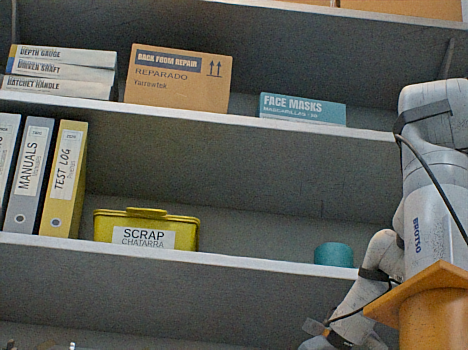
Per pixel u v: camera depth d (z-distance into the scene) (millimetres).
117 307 2370
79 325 2437
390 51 2721
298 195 2608
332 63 2765
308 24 2668
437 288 1354
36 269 2276
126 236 2305
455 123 1525
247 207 2657
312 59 2759
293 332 2403
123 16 2687
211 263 2223
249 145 2479
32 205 2288
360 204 2620
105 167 2573
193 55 2585
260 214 2667
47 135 2391
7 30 2748
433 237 1408
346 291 2266
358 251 2631
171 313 2374
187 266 2232
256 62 2779
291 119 2574
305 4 2650
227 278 2257
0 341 2420
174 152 2515
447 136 1536
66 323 2434
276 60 2770
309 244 2631
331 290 2266
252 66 2791
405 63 2749
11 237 2217
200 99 2514
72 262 2247
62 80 2526
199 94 2521
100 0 2651
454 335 1314
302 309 2329
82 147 2383
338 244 2348
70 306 2378
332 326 2166
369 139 2438
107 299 2347
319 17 2649
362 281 2151
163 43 2749
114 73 2558
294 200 2624
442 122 1529
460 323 1324
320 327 2220
